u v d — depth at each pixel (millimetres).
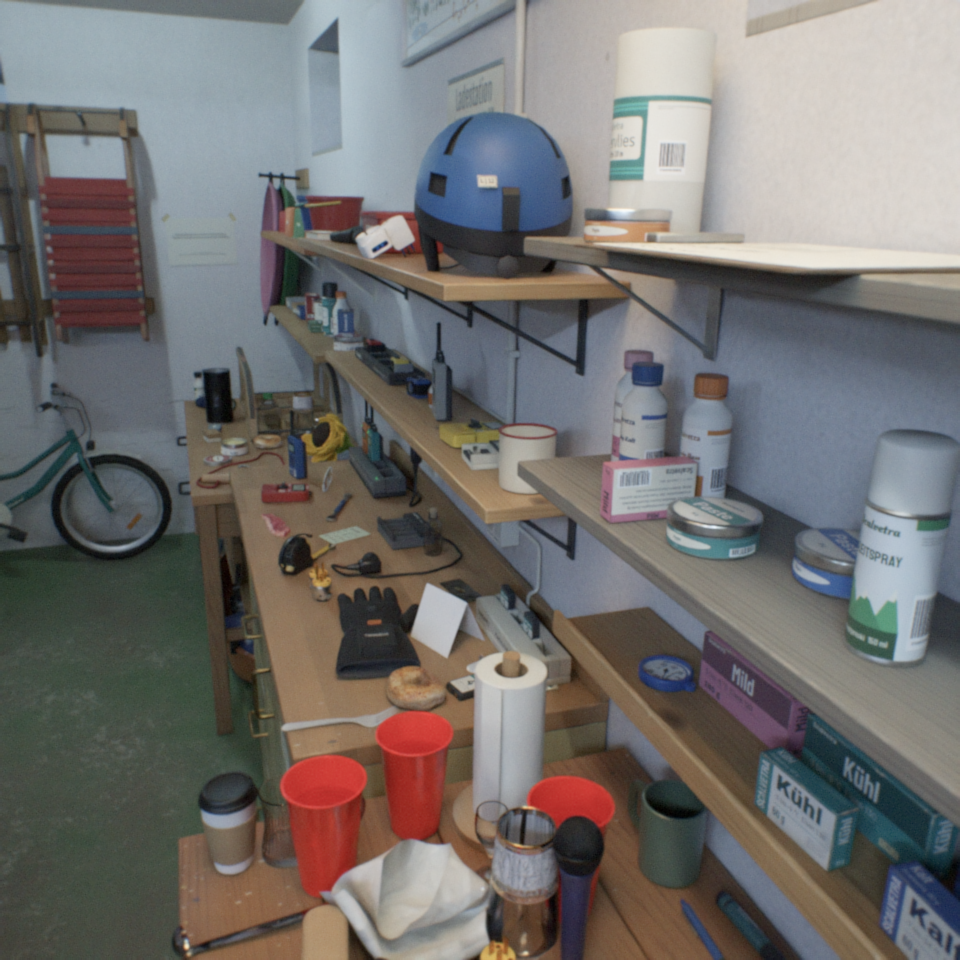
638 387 931
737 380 960
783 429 893
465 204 1137
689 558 775
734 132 930
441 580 1743
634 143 896
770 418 911
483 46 1617
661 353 1107
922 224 708
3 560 4063
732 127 932
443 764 1069
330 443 2735
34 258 3827
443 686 1329
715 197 971
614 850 1081
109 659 3214
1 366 3947
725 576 739
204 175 3988
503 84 1530
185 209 4003
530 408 1544
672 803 1068
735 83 921
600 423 1287
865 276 503
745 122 911
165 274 4055
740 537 766
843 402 809
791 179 851
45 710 2891
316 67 3508
